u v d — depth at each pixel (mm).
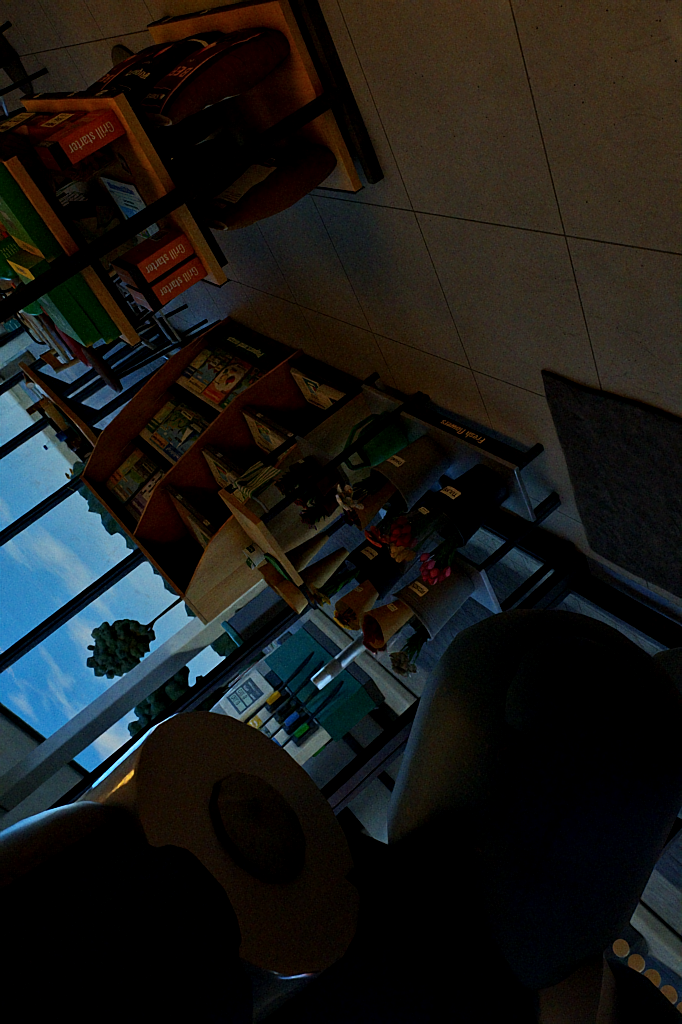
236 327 4510
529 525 2810
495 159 1902
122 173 2219
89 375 5800
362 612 2989
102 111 1961
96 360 4514
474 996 54
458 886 56
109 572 4074
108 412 5291
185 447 4145
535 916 54
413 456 2968
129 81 2269
